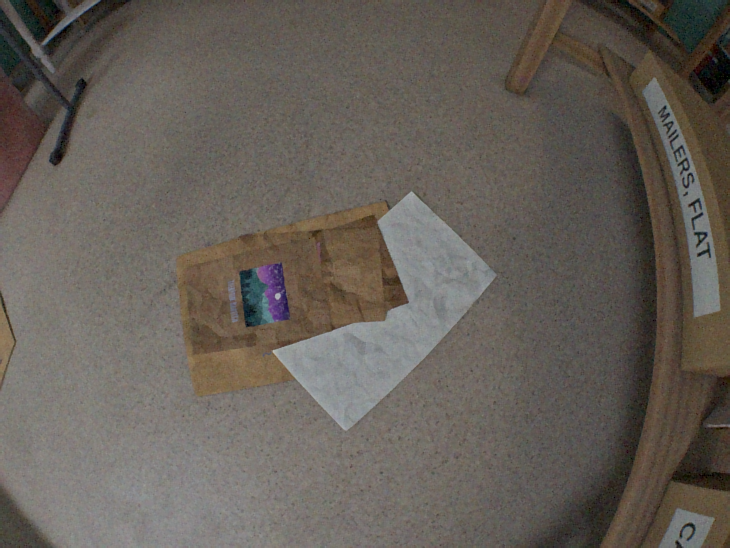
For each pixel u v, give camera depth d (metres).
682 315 0.219
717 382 0.188
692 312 0.202
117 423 0.397
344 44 0.619
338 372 0.425
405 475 0.384
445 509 0.364
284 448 0.397
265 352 0.432
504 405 0.407
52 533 0.290
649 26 0.766
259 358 0.432
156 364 0.429
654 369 0.220
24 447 0.355
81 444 0.379
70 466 0.361
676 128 0.231
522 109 0.564
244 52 0.623
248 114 0.558
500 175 0.513
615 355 0.417
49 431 0.378
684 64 0.593
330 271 0.462
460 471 0.382
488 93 0.574
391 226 0.483
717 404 0.178
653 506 0.156
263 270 0.464
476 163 0.519
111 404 0.406
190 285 0.460
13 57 0.682
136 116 0.580
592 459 0.366
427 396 0.416
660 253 0.250
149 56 0.657
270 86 0.580
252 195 0.505
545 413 0.399
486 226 0.485
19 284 0.468
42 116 0.642
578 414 0.394
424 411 0.410
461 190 0.504
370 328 0.441
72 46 0.794
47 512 0.310
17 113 0.453
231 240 0.481
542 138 0.542
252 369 0.427
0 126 0.402
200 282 0.462
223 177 0.517
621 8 0.833
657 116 0.271
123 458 0.379
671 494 0.145
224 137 0.543
